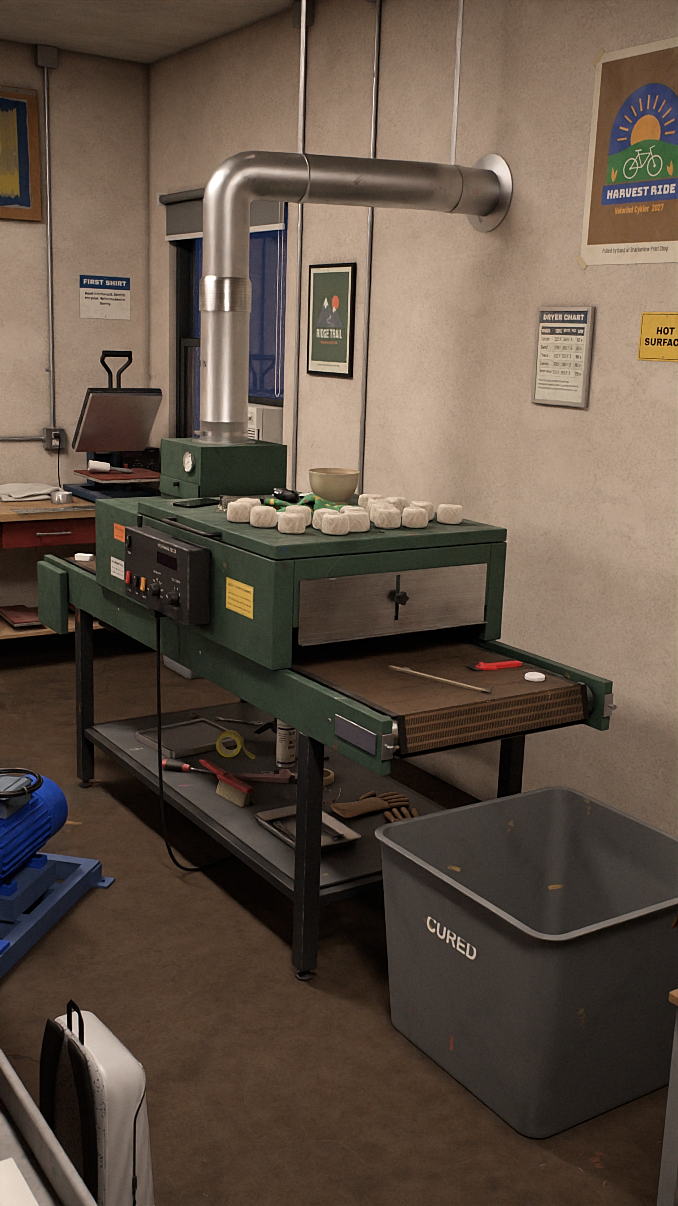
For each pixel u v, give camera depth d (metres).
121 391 5.972
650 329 3.565
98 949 3.292
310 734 2.999
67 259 6.181
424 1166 2.480
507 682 3.114
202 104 5.763
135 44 5.783
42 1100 2.259
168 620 3.651
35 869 3.482
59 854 3.872
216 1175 2.432
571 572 3.940
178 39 5.650
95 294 6.295
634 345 3.625
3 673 5.843
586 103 3.701
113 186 6.235
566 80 3.762
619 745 3.829
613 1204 2.393
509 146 4.005
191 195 5.824
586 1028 2.548
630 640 3.748
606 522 3.788
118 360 6.438
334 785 3.901
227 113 5.569
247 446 3.909
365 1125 2.601
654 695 3.685
